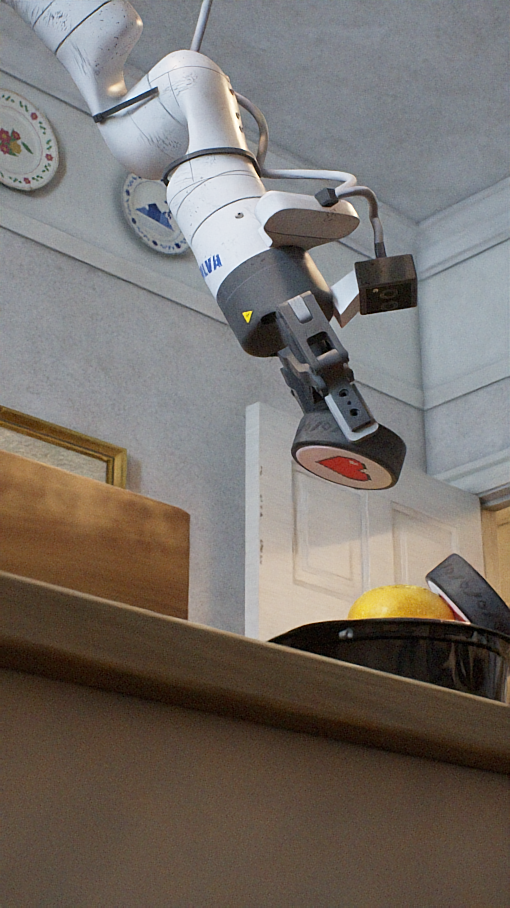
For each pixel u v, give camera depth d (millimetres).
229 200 1063
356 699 741
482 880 812
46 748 639
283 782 731
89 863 635
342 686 737
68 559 754
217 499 3509
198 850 680
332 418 986
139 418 3413
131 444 3371
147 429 3420
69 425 3258
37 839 621
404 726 760
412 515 3707
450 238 4261
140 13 3433
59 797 636
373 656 887
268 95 3727
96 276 3455
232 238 1049
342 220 1053
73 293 3387
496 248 4164
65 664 633
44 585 628
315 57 3587
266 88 3700
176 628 673
